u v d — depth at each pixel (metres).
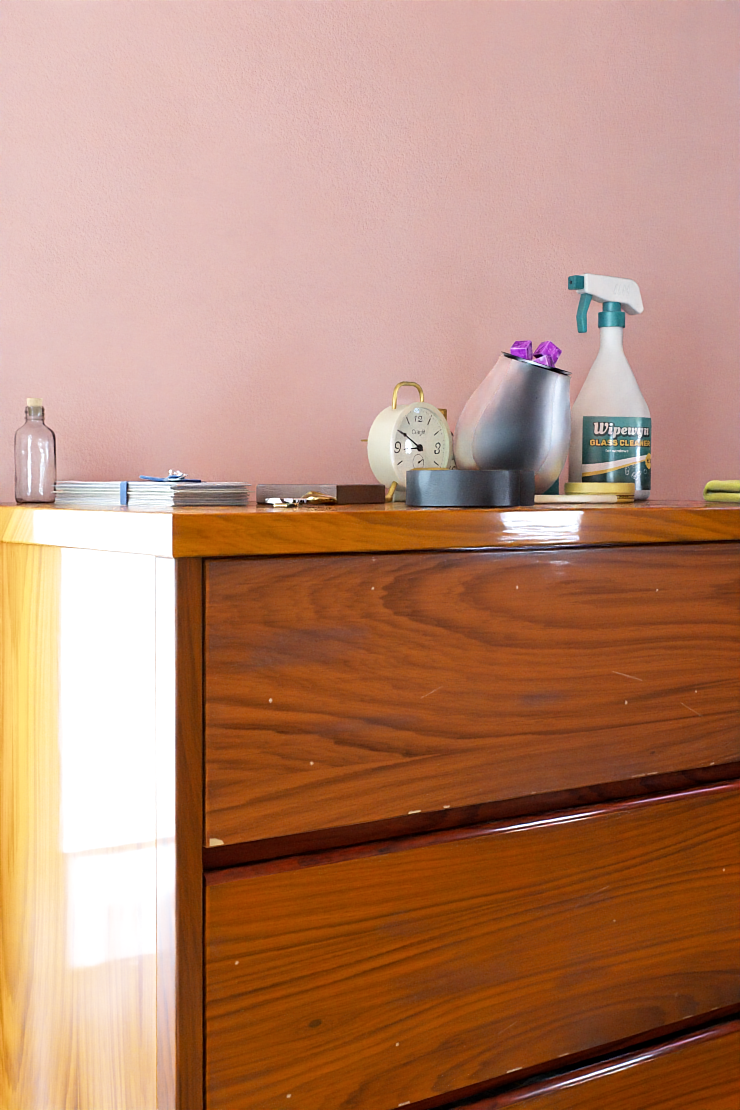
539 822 1.342
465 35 1.869
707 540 1.434
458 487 1.348
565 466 2.002
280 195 1.719
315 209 1.748
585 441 1.815
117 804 1.195
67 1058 1.281
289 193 1.726
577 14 1.979
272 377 1.723
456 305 1.879
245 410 1.704
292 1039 1.193
